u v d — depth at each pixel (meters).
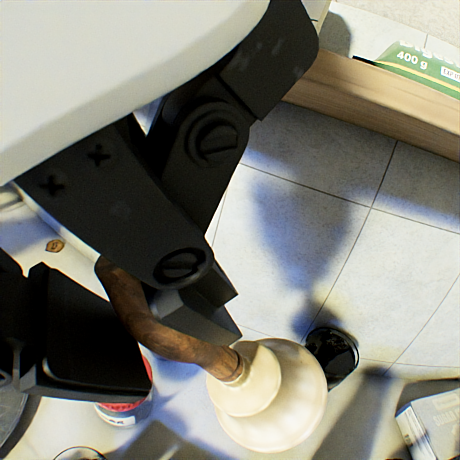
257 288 0.326
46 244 0.339
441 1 0.263
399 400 0.259
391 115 0.116
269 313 0.328
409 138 0.201
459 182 0.274
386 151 0.285
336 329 0.316
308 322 0.321
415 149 0.279
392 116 0.118
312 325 0.321
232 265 0.327
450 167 0.274
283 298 0.322
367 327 0.309
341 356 0.257
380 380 0.305
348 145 0.290
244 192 0.314
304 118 0.295
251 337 0.339
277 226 0.312
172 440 0.143
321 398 0.095
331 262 0.307
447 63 0.159
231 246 0.324
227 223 0.321
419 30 0.273
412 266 0.292
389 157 0.285
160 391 0.203
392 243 0.293
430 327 0.295
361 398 0.264
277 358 0.097
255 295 0.328
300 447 0.172
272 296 0.324
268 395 0.076
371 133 0.285
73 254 0.364
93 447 0.093
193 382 0.236
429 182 0.280
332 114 0.244
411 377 0.308
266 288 0.324
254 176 0.310
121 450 0.106
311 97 0.160
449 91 0.157
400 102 0.099
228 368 0.072
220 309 0.055
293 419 0.081
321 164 0.297
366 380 0.303
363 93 0.101
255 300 0.329
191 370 0.255
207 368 0.067
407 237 0.290
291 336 0.328
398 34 0.269
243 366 0.082
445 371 0.298
